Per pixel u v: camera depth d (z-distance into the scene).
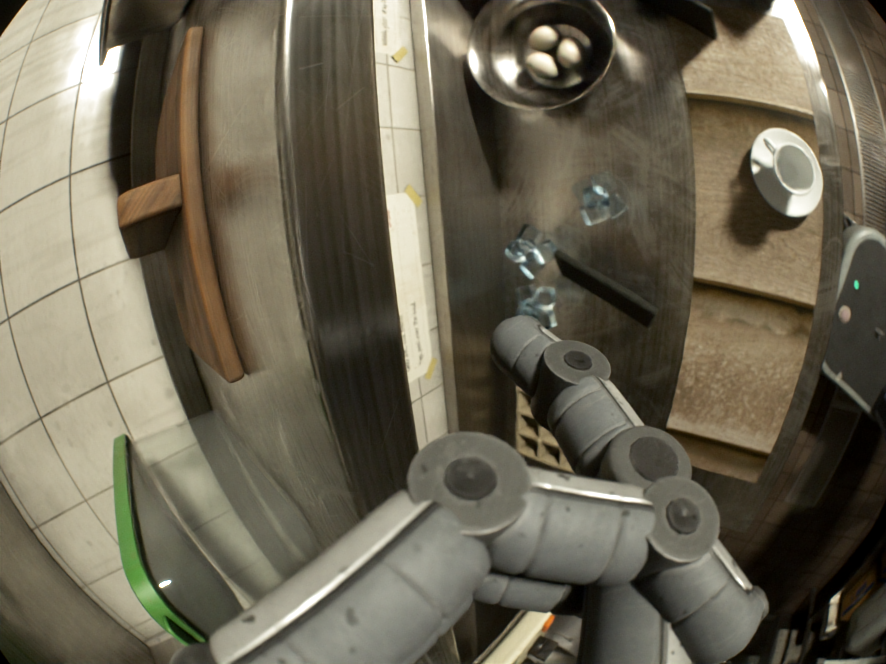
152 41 0.143
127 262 0.220
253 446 0.184
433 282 0.538
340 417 0.085
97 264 0.194
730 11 0.181
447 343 0.561
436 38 0.386
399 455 0.104
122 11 0.052
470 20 0.421
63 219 0.151
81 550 0.169
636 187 0.422
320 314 0.076
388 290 0.089
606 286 0.438
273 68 0.053
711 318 0.409
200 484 0.309
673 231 0.410
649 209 0.422
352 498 0.095
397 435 0.102
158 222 0.110
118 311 0.221
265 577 0.382
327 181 0.069
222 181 0.088
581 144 0.448
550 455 0.681
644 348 0.499
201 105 0.092
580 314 0.556
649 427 0.069
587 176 0.464
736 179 0.316
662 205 0.407
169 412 0.277
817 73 0.134
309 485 0.123
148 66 0.156
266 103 0.058
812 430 0.785
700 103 0.302
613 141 0.415
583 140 0.444
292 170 0.062
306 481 0.124
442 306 0.540
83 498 0.187
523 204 0.552
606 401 0.075
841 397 0.666
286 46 0.050
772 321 0.340
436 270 0.523
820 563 0.700
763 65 0.200
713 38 0.230
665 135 0.361
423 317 0.536
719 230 0.361
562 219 0.518
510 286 0.627
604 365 0.087
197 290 0.116
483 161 0.523
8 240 0.097
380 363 0.092
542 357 0.092
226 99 0.073
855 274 0.433
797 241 0.279
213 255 0.115
